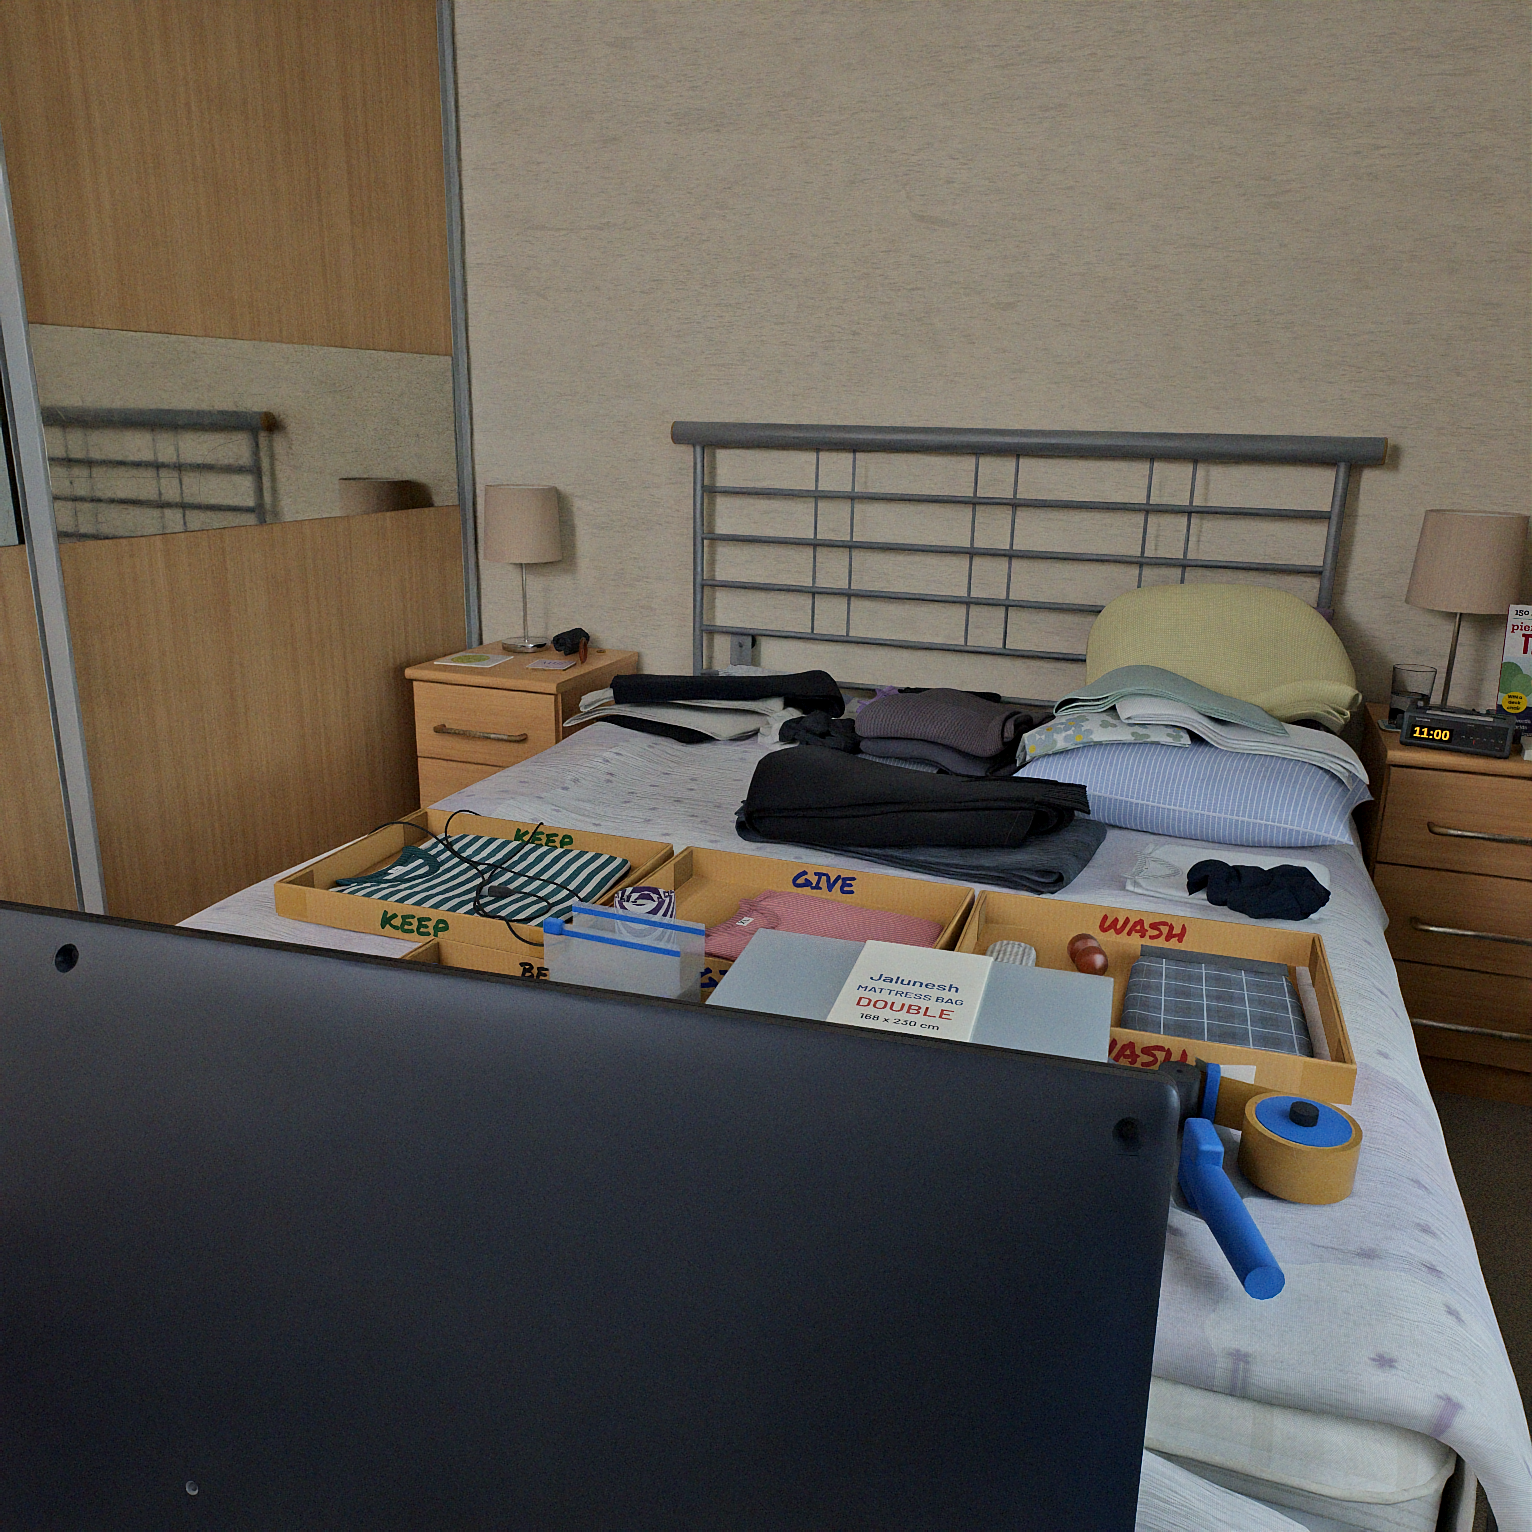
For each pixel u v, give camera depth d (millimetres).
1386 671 2488
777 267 2690
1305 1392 830
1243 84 2316
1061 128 2437
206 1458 800
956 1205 691
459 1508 753
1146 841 1866
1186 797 1827
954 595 2742
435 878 1612
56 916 871
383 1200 769
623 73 2696
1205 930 1464
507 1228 748
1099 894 1657
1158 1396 857
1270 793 1784
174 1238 803
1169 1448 843
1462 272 2275
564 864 1651
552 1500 736
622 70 2695
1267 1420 836
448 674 2737
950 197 2537
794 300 2696
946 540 2718
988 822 1691
